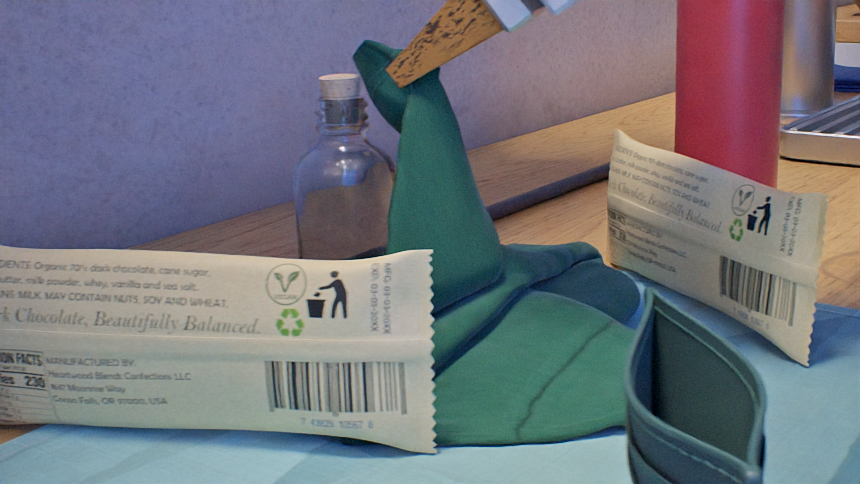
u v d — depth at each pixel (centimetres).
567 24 93.1
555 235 59.6
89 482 33.3
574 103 95.5
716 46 54.9
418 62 41.4
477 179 73.4
